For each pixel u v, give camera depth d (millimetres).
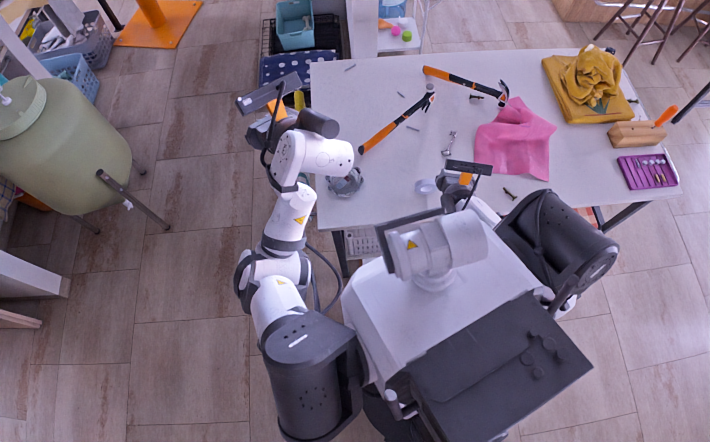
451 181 1069
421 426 1335
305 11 2503
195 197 2090
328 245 1970
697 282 1868
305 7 2477
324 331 501
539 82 1442
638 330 1774
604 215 2035
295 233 699
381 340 484
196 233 2000
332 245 1970
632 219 2025
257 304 630
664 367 1695
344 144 660
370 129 1348
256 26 2665
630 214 1471
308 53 2376
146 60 2546
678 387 1652
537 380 432
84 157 1381
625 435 1576
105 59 2532
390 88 1426
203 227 2015
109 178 1503
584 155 1302
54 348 1739
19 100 1192
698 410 1599
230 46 2582
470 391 435
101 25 2457
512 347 457
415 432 1445
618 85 1325
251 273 683
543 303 574
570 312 1819
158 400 1655
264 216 2040
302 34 2312
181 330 1790
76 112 1309
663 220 2021
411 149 1312
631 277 1888
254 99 656
